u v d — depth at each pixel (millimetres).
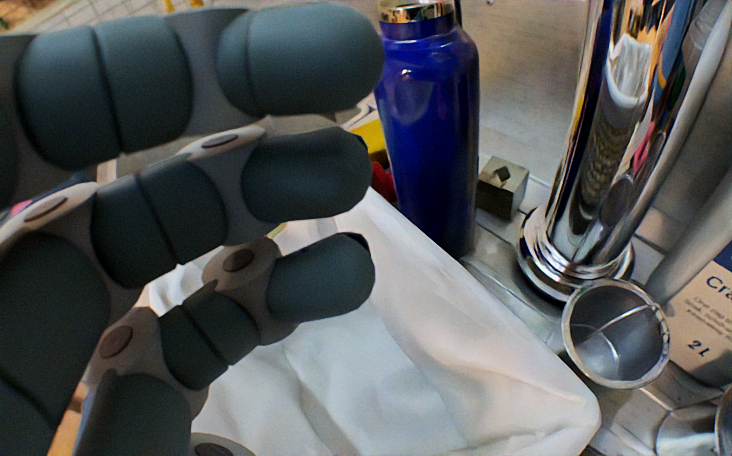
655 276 207
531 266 250
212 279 83
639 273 247
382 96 192
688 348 164
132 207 60
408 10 150
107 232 56
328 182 73
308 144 74
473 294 136
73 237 51
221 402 149
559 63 285
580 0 224
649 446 157
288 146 74
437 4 148
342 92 57
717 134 187
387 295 207
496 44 333
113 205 58
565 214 204
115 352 62
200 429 122
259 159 74
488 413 145
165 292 184
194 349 71
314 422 215
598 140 150
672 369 185
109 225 56
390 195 341
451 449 180
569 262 225
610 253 199
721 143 187
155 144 55
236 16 52
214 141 79
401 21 156
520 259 267
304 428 170
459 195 239
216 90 55
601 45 121
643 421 170
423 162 214
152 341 65
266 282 83
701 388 166
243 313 80
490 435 135
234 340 77
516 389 120
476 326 133
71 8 717
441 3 149
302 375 241
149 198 62
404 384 226
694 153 214
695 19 80
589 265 214
